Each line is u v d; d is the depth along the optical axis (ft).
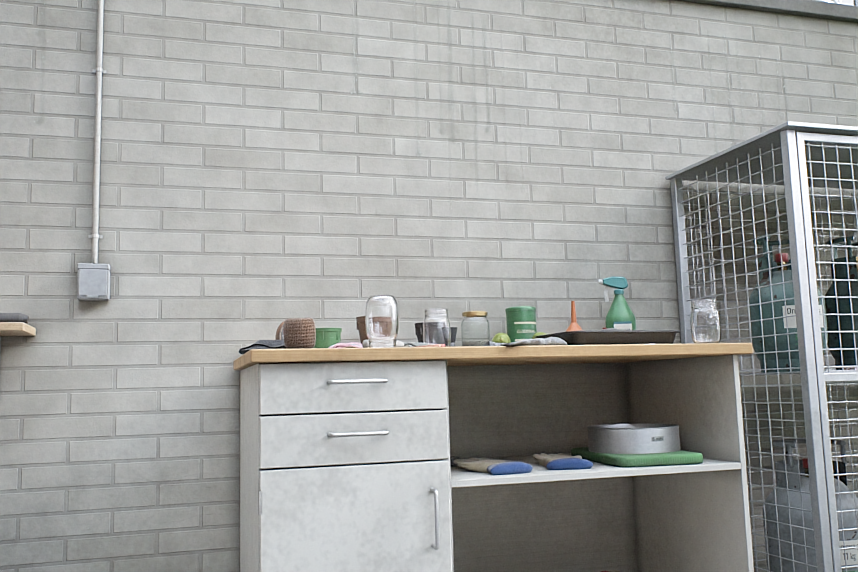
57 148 7.869
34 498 7.428
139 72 8.182
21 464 7.434
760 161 8.281
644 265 9.541
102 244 7.874
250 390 6.867
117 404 7.728
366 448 6.319
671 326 9.538
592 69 9.681
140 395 7.796
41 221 7.745
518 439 8.743
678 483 8.231
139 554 7.616
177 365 7.926
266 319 8.225
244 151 8.380
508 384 8.791
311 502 6.149
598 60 9.721
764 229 10.087
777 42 10.518
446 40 9.189
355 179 8.678
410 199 8.824
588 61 9.680
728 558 7.474
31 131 7.822
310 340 6.326
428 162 8.938
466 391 8.646
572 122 9.513
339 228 8.560
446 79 9.127
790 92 10.474
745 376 9.737
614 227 9.492
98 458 7.622
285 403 6.188
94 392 7.685
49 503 7.457
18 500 7.389
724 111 10.144
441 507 6.427
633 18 9.938
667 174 9.790
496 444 8.665
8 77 7.826
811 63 10.632
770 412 9.772
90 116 7.994
